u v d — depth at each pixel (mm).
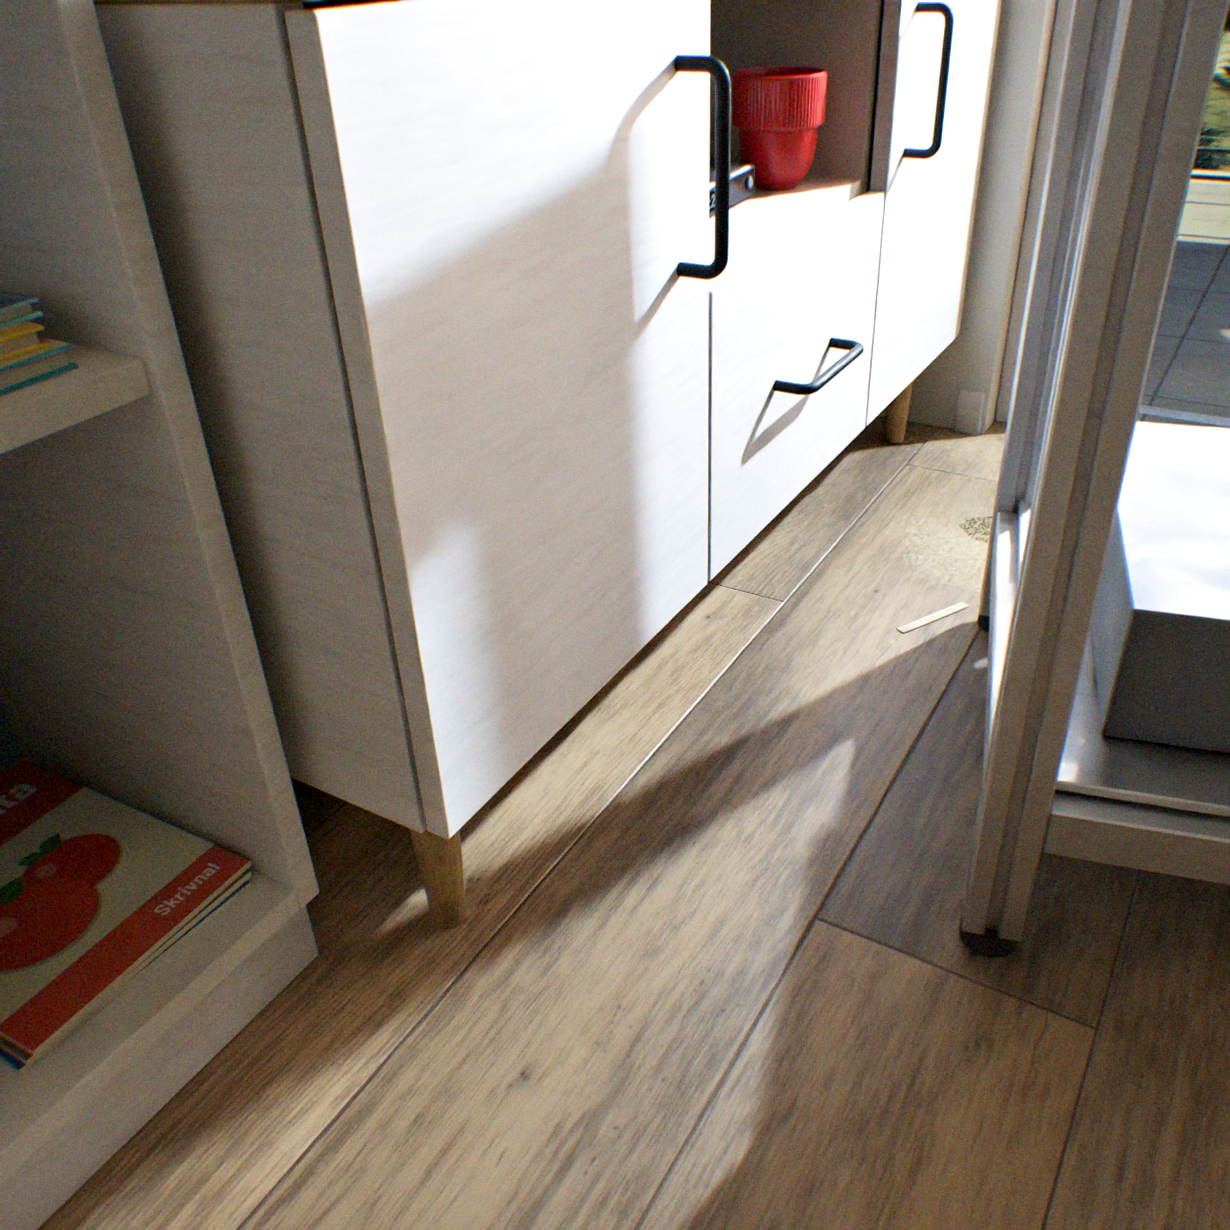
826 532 1316
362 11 468
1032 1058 705
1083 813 694
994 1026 726
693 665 1090
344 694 667
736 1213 627
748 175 993
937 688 1045
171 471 574
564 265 643
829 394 1090
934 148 1085
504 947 796
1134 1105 675
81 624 706
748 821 899
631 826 899
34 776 813
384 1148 668
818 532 1317
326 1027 743
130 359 540
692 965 777
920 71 1089
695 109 729
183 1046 699
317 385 549
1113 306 538
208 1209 639
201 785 726
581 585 752
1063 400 561
